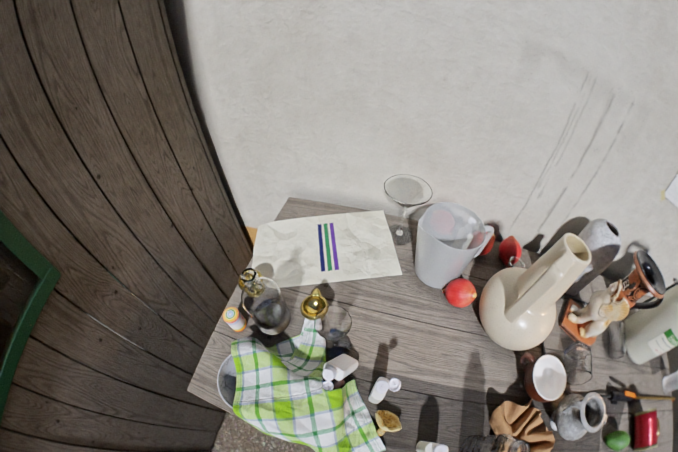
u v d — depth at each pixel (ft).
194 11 1.193
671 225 1.190
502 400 1.550
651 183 1.108
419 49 1.293
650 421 0.931
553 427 1.350
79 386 1.309
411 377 1.707
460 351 1.788
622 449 0.981
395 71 1.487
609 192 1.456
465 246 2.018
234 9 1.207
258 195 3.025
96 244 1.427
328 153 2.285
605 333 1.714
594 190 1.534
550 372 1.531
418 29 1.169
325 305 1.869
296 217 2.582
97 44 0.759
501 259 2.168
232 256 3.474
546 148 1.504
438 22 1.083
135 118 1.417
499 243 2.350
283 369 1.559
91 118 1.038
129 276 1.829
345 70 1.575
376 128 1.941
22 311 0.833
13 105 0.416
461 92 1.457
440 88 1.490
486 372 1.681
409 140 1.943
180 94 1.750
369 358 1.798
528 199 1.952
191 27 1.328
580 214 1.791
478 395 1.593
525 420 1.332
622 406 1.285
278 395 1.451
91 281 1.432
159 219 2.047
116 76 1.064
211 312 3.222
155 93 1.489
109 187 1.417
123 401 1.808
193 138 2.147
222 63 1.649
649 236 1.463
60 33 0.441
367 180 2.428
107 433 1.559
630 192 1.316
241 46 1.501
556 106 1.202
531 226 2.167
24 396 0.765
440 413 1.551
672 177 0.904
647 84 0.588
